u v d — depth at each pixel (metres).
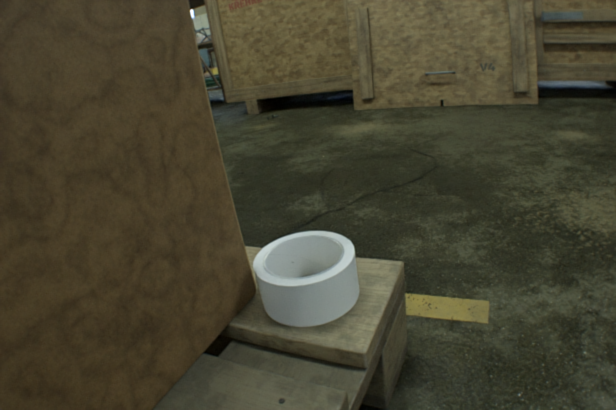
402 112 1.878
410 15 1.851
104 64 0.229
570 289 0.515
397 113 1.871
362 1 1.938
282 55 2.302
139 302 0.264
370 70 1.988
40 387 0.188
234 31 2.358
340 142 1.502
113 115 0.240
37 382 0.187
